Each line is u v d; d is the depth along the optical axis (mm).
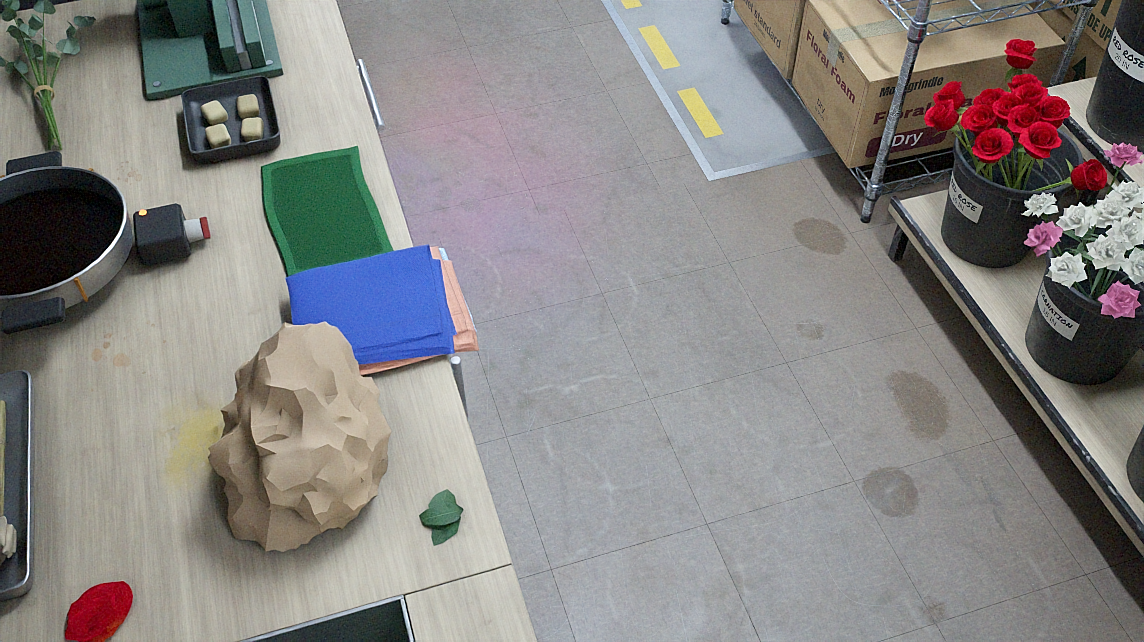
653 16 3115
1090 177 1986
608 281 2445
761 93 2881
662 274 2458
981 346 2314
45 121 1387
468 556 980
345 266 1171
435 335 1121
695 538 2021
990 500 2069
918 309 2383
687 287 2431
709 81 2916
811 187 2641
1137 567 1975
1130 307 1786
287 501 935
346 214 1265
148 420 1081
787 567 1981
